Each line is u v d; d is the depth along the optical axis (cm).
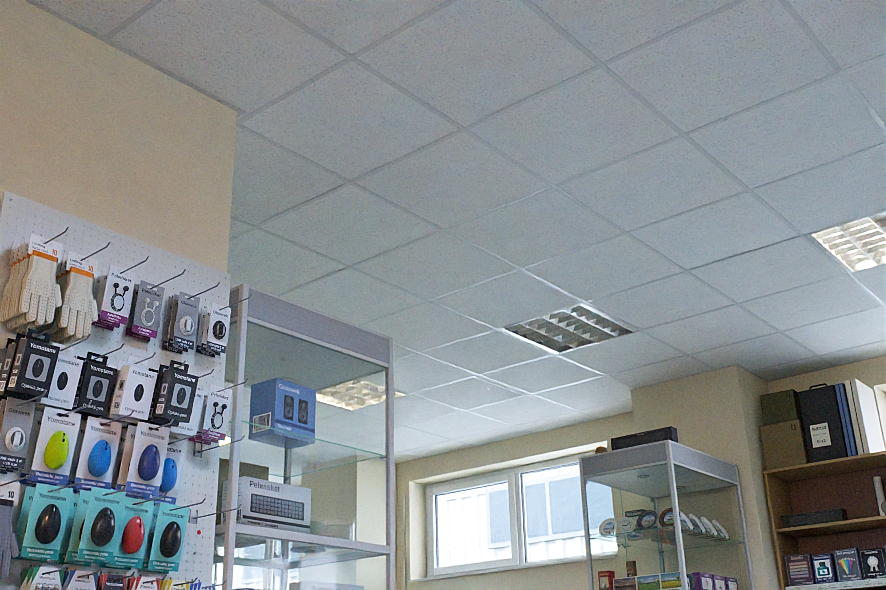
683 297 529.5
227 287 326.3
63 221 284.6
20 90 287.4
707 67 337.0
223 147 344.7
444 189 412.5
